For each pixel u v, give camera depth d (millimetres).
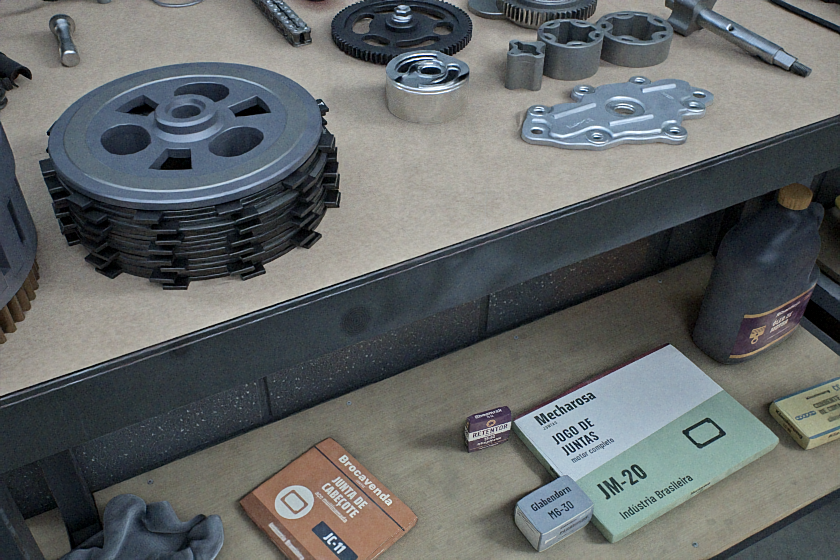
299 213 373
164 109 384
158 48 540
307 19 574
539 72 493
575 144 451
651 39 520
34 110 481
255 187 356
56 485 1132
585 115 467
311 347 388
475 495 1229
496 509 1211
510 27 566
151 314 356
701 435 1286
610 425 1300
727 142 459
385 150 452
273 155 369
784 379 1402
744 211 1540
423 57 491
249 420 1338
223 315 356
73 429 349
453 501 1221
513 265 423
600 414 1316
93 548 1132
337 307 380
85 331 349
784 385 1392
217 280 373
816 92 500
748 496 1231
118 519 1142
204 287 369
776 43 548
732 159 458
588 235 437
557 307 1563
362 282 379
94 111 396
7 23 565
